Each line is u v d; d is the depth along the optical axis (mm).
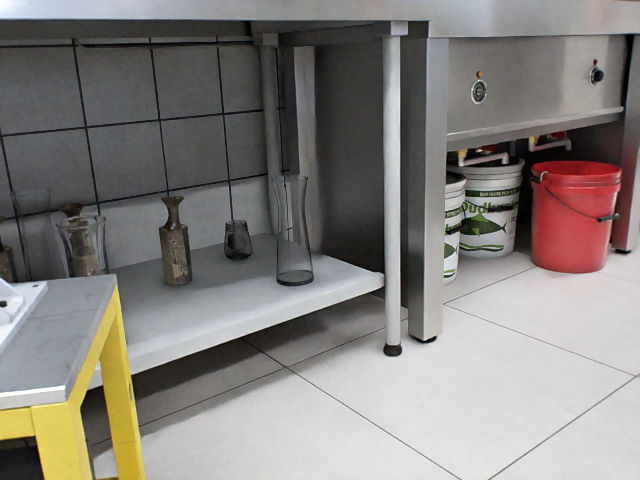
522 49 1725
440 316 1626
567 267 2099
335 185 1821
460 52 1568
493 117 1708
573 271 2098
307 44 1711
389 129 1407
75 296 779
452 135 1598
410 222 1551
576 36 1878
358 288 1482
